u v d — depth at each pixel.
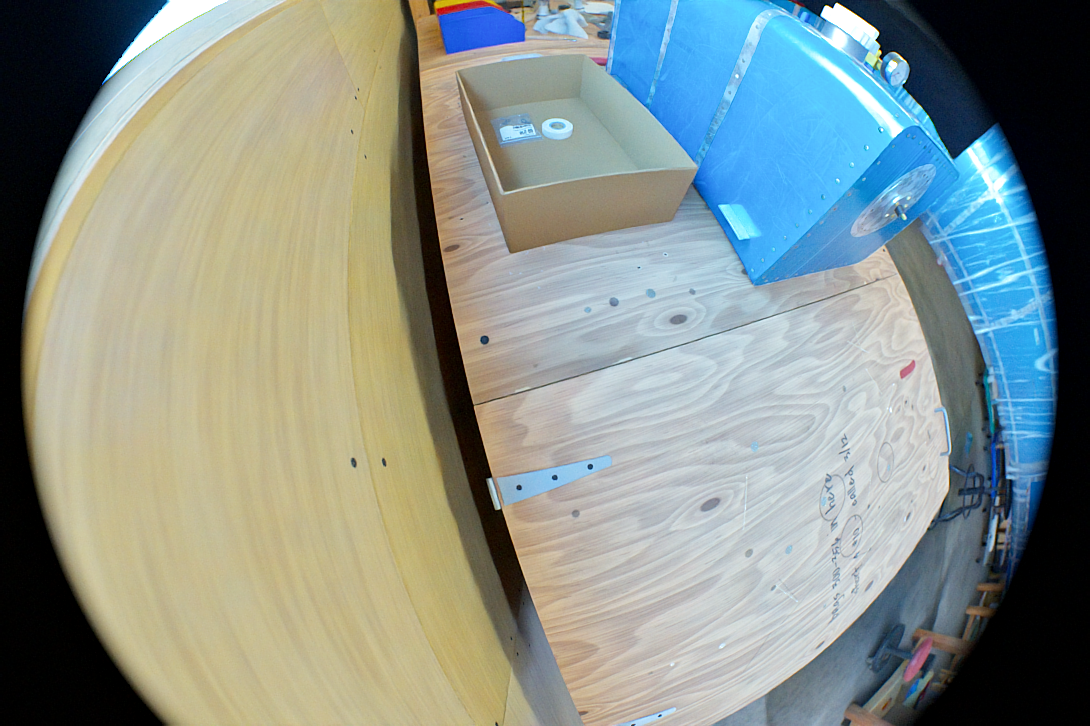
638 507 0.332
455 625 0.244
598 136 0.478
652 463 0.344
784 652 0.254
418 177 0.782
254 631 0.059
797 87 0.164
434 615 0.217
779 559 0.303
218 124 0.077
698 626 0.285
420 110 1.100
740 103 0.253
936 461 0.310
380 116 0.438
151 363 0.055
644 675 0.267
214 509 0.071
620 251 0.415
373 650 0.123
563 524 0.328
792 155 0.225
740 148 0.297
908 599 0.647
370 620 0.138
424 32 0.717
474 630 0.280
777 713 0.595
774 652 0.257
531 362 0.376
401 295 0.436
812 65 0.128
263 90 0.109
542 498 0.336
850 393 0.360
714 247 0.421
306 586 0.105
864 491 0.316
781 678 0.236
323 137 0.220
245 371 0.115
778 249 0.311
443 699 0.149
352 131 0.300
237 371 0.109
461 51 0.618
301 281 0.183
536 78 0.454
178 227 0.067
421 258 0.632
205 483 0.072
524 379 0.370
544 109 0.503
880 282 0.422
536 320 0.389
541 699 0.362
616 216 0.391
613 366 0.373
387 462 0.258
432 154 0.474
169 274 0.065
